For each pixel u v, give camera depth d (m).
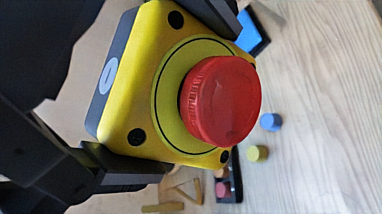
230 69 0.097
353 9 0.313
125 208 0.568
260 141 0.395
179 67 0.104
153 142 0.103
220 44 0.117
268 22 0.418
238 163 0.424
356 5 0.311
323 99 0.326
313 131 0.330
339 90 0.311
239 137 0.107
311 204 0.317
